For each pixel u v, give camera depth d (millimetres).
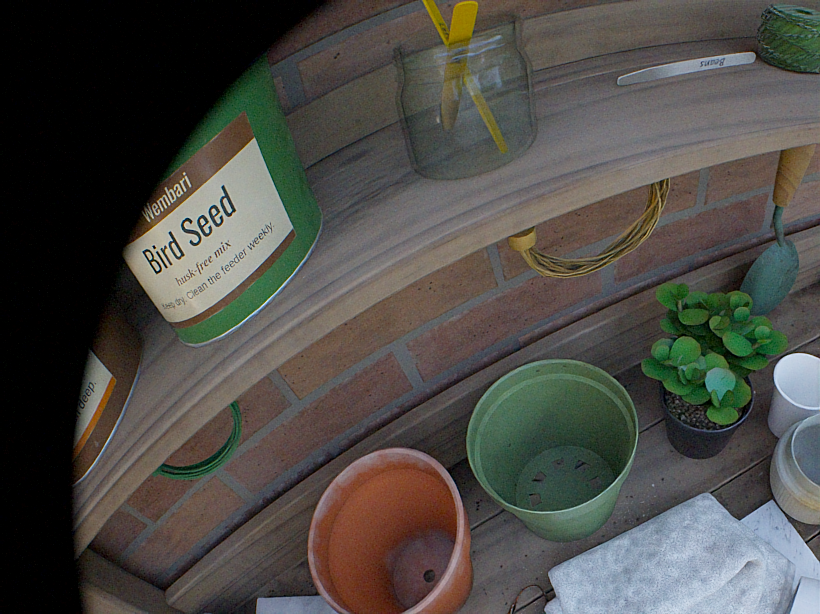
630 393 636
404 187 212
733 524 520
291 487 479
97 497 138
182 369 166
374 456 436
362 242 196
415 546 540
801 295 721
